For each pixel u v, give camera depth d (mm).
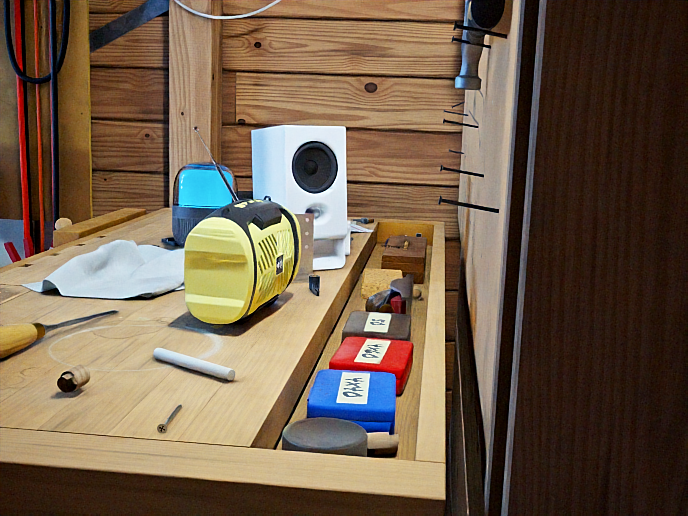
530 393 514
